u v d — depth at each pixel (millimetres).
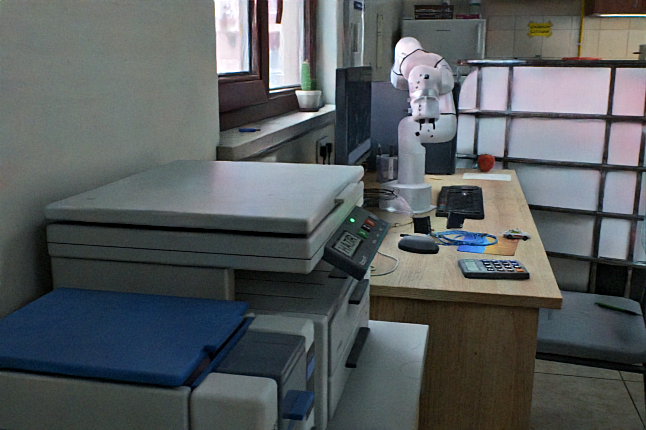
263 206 853
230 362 693
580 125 2991
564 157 3050
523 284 1411
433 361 1434
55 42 925
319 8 2826
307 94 2466
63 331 690
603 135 2955
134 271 856
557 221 3121
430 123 1885
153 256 840
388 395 986
